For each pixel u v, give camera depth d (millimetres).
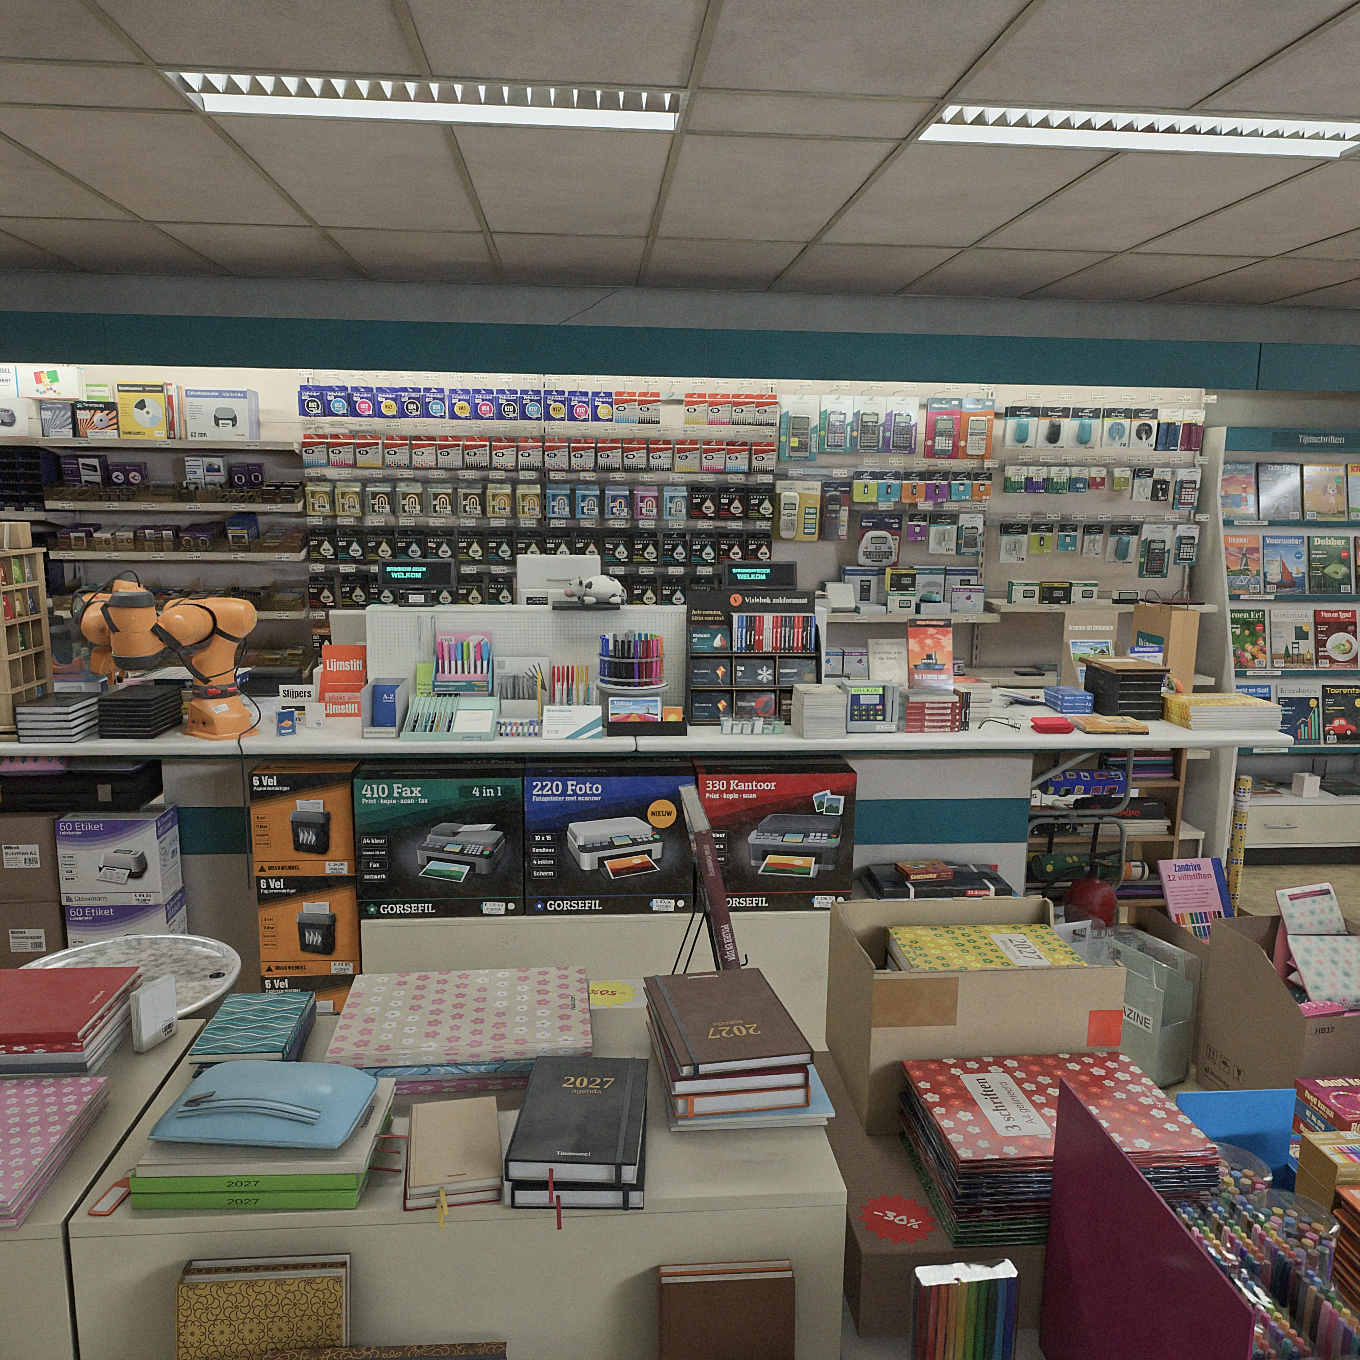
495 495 4749
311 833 3129
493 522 4715
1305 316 5219
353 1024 1271
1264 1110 1735
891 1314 1190
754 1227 1051
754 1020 1224
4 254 4406
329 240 4059
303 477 4900
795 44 2236
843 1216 1057
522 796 3171
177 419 4639
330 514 4736
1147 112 2586
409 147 2948
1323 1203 1540
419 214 3672
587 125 2743
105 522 4863
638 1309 1056
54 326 4321
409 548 4756
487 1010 1310
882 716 3231
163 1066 1261
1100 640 3937
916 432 4886
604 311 4951
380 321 4417
